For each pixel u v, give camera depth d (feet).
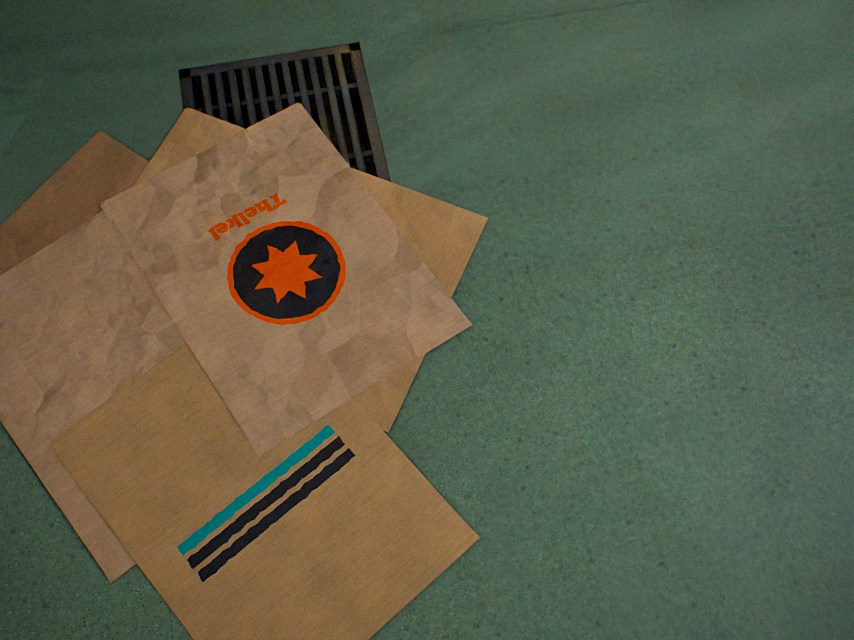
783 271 3.125
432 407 2.909
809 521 2.776
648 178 3.272
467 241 3.149
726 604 2.673
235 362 2.939
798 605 2.675
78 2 3.570
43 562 2.697
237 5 3.574
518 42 3.517
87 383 2.914
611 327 3.031
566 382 2.950
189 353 2.954
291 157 3.275
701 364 2.981
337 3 3.585
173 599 2.654
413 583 2.679
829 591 2.692
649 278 3.108
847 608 2.673
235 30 3.523
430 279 3.082
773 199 3.243
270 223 3.162
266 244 3.125
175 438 2.841
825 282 3.110
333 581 2.678
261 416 2.869
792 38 3.543
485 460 2.841
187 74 3.434
